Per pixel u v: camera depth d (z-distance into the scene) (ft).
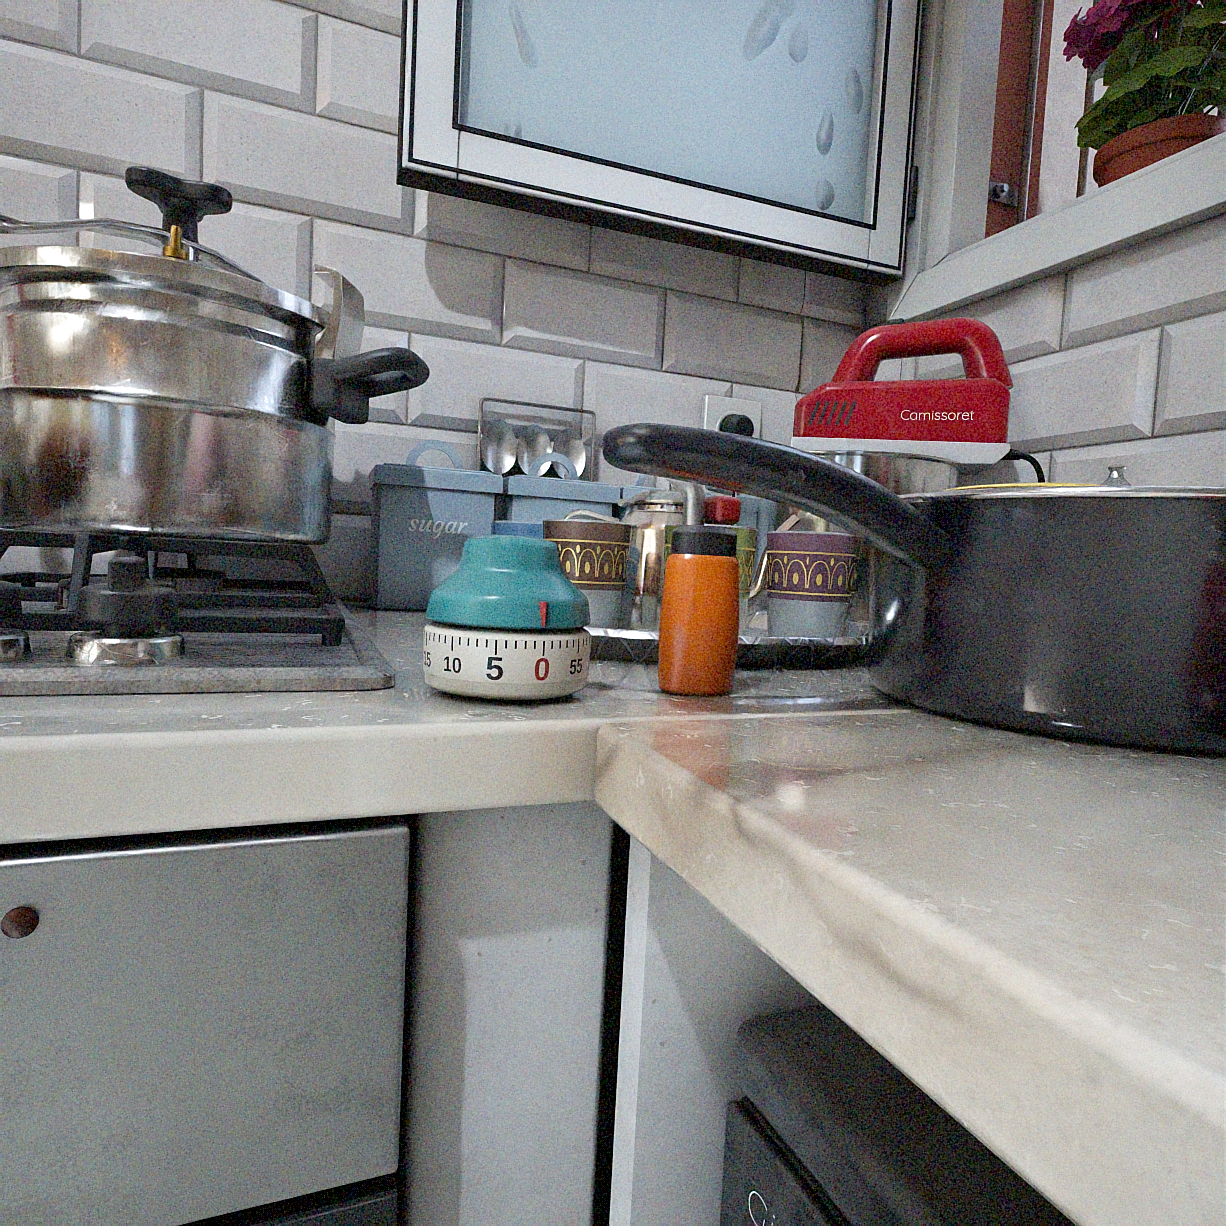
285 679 0.957
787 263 2.983
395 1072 0.825
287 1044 0.781
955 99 2.946
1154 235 2.254
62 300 1.607
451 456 2.500
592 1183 1.003
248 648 1.186
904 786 0.673
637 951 0.911
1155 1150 0.302
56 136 2.294
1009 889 0.460
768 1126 0.851
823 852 0.509
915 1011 0.419
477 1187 0.941
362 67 2.589
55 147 2.297
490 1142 0.943
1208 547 0.818
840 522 0.946
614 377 3.014
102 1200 0.728
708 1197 0.952
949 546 0.968
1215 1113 0.284
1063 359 2.537
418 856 0.887
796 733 0.870
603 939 0.980
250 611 1.824
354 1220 0.817
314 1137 0.798
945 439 2.393
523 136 2.569
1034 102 3.196
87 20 2.310
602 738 0.853
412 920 0.898
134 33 2.347
